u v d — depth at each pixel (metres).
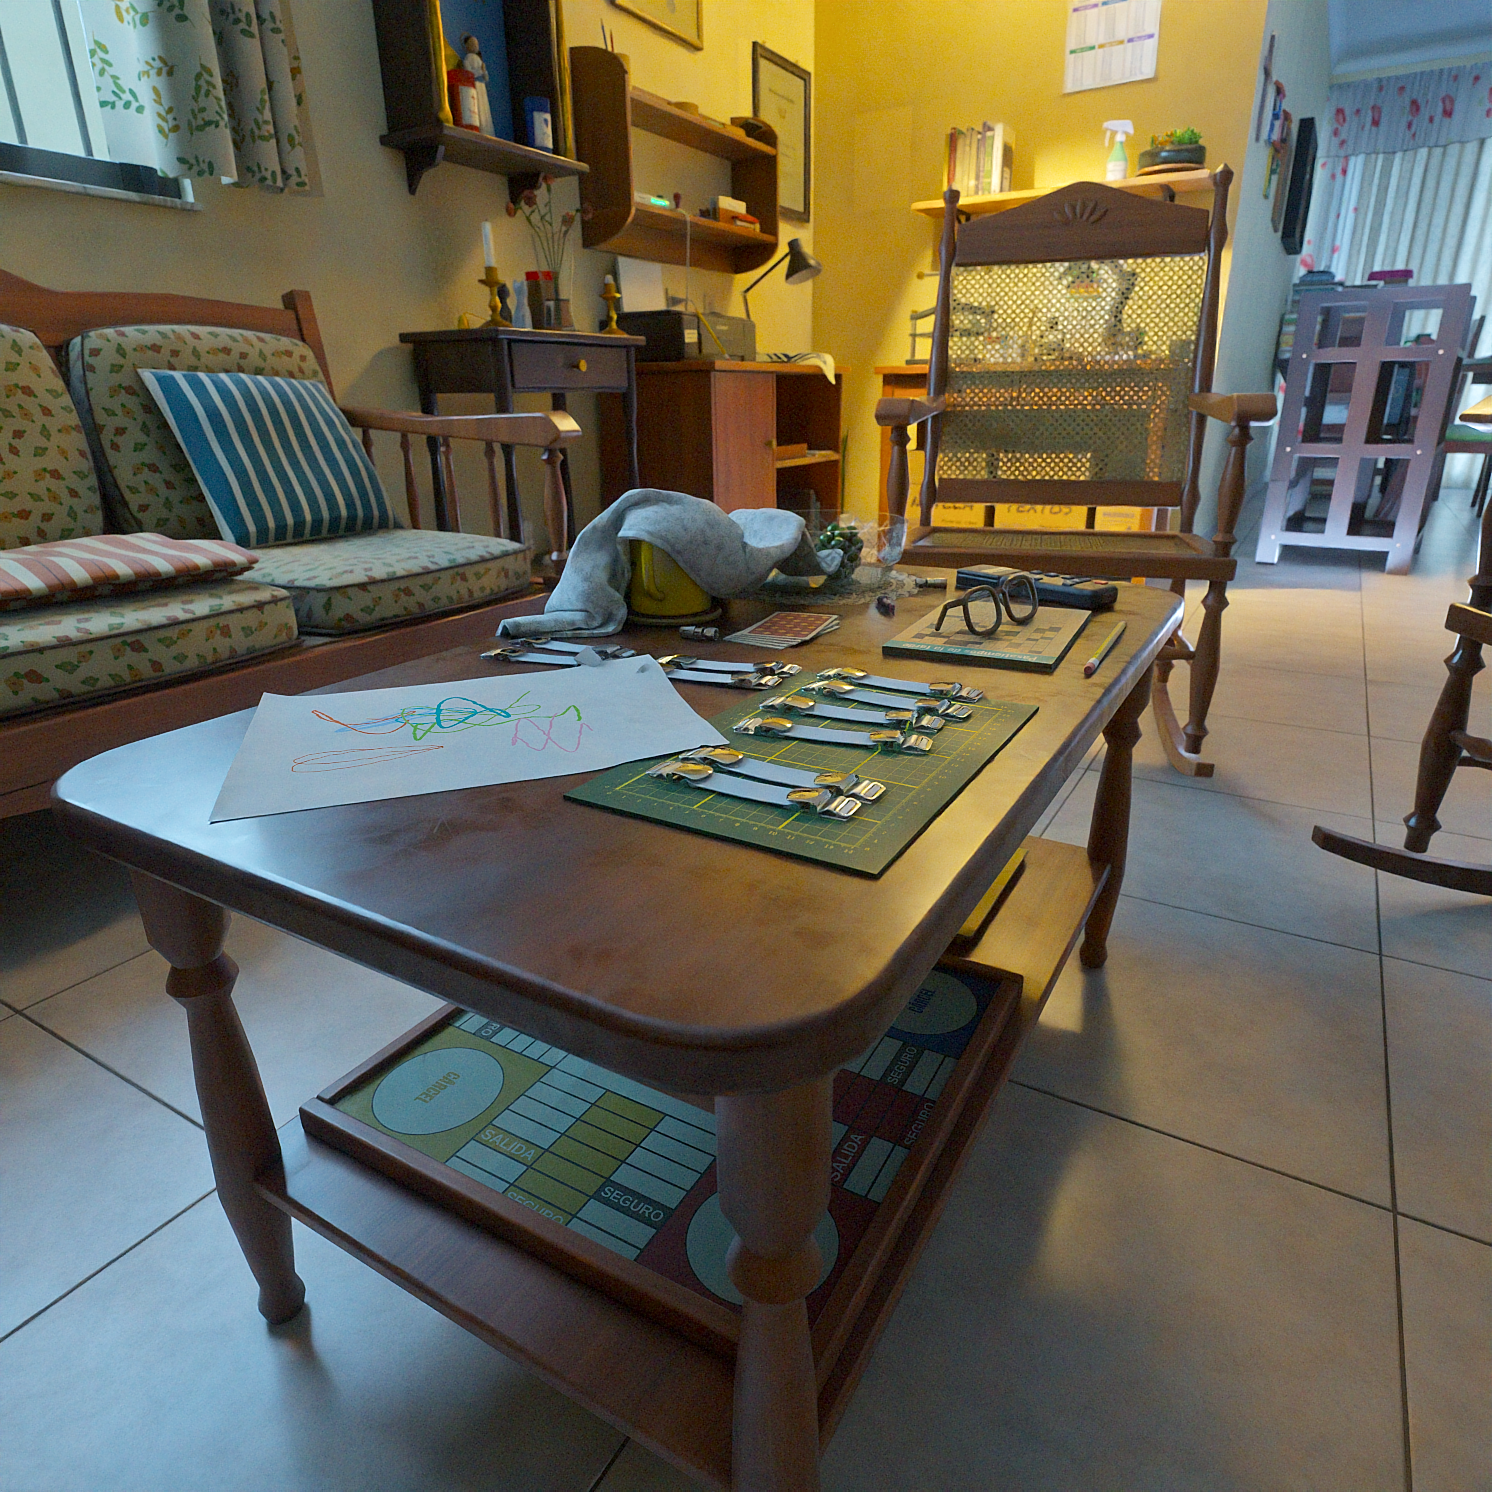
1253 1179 0.828
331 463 1.790
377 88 2.155
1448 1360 0.672
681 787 0.509
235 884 0.434
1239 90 3.070
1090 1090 0.935
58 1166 0.859
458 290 2.438
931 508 1.988
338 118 2.087
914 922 0.382
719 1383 0.514
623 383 2.561
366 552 1.629
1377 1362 0.672
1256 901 1.275
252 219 1.964
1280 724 1.942
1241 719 1.974
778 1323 0.408
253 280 1.986
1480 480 5.239
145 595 1.297
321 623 1.479
